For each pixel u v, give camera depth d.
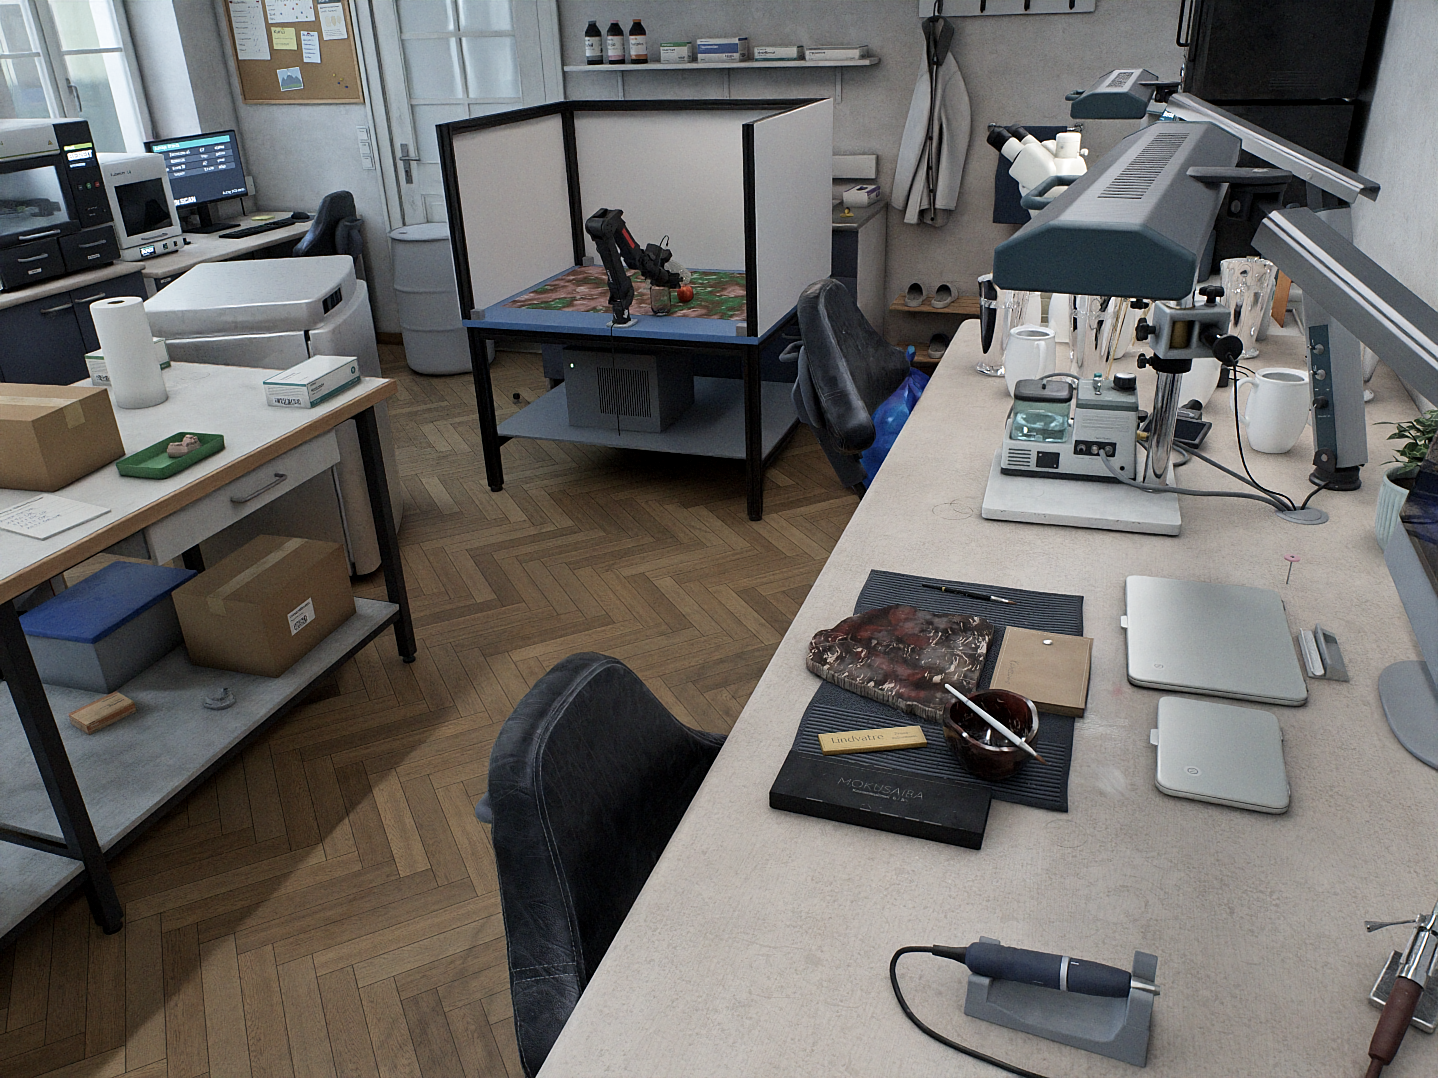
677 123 4.630
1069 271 0.722
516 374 5.954
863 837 1.164
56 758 2.183
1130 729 1.319
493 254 4.356
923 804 1.172
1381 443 2.107
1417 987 0.906
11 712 2.783
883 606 1.597
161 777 2.522
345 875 2.514
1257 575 1.652
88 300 4.666
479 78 5.740
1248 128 1.970
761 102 4.443
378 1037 2.112
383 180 6.133
